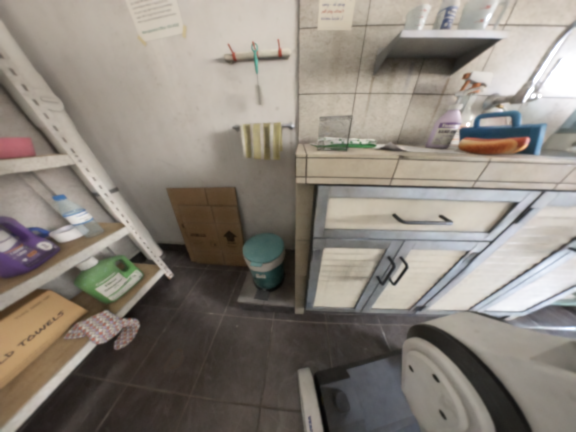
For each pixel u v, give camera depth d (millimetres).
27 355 464
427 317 705
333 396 368
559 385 111
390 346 611
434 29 366
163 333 665
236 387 513
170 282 917
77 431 415
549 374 116
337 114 587
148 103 607
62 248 530
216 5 436
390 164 277
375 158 274
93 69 544
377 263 458
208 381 526
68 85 578
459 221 350
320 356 592
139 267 875
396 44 401
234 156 723
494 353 152
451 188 302
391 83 514
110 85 574
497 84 484
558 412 111
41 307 500
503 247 384
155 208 950
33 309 482
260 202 867
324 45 472
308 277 548
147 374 538
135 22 464
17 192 545
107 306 658
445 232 365
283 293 757
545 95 485
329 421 336
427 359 192
